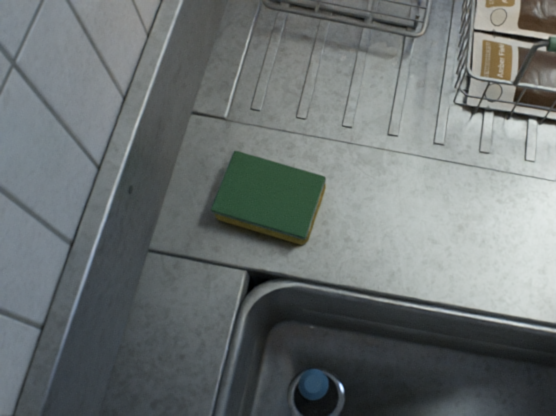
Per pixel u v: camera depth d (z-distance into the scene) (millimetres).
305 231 625
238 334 611
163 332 606
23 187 420
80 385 518
